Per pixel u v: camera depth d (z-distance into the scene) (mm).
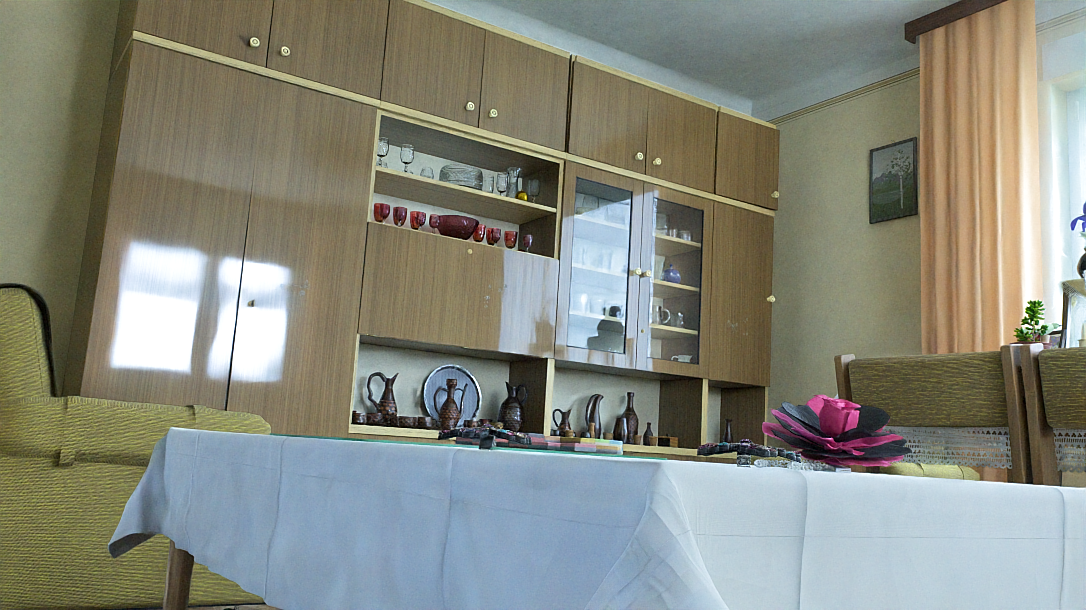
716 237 4586
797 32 4729
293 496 712
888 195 4747
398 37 3699
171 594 1097
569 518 396
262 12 3392
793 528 392
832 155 5112
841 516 409
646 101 4419
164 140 3147
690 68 5240
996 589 471
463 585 464
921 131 4453
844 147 5049
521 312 3887
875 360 2217
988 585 467
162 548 2079
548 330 3954
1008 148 4049
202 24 3263
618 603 337
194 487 986
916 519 438
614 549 367
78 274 3495
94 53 3613
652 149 4408
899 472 3516
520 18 4746
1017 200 4005
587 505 386
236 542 828
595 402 4371
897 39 4741
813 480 402
